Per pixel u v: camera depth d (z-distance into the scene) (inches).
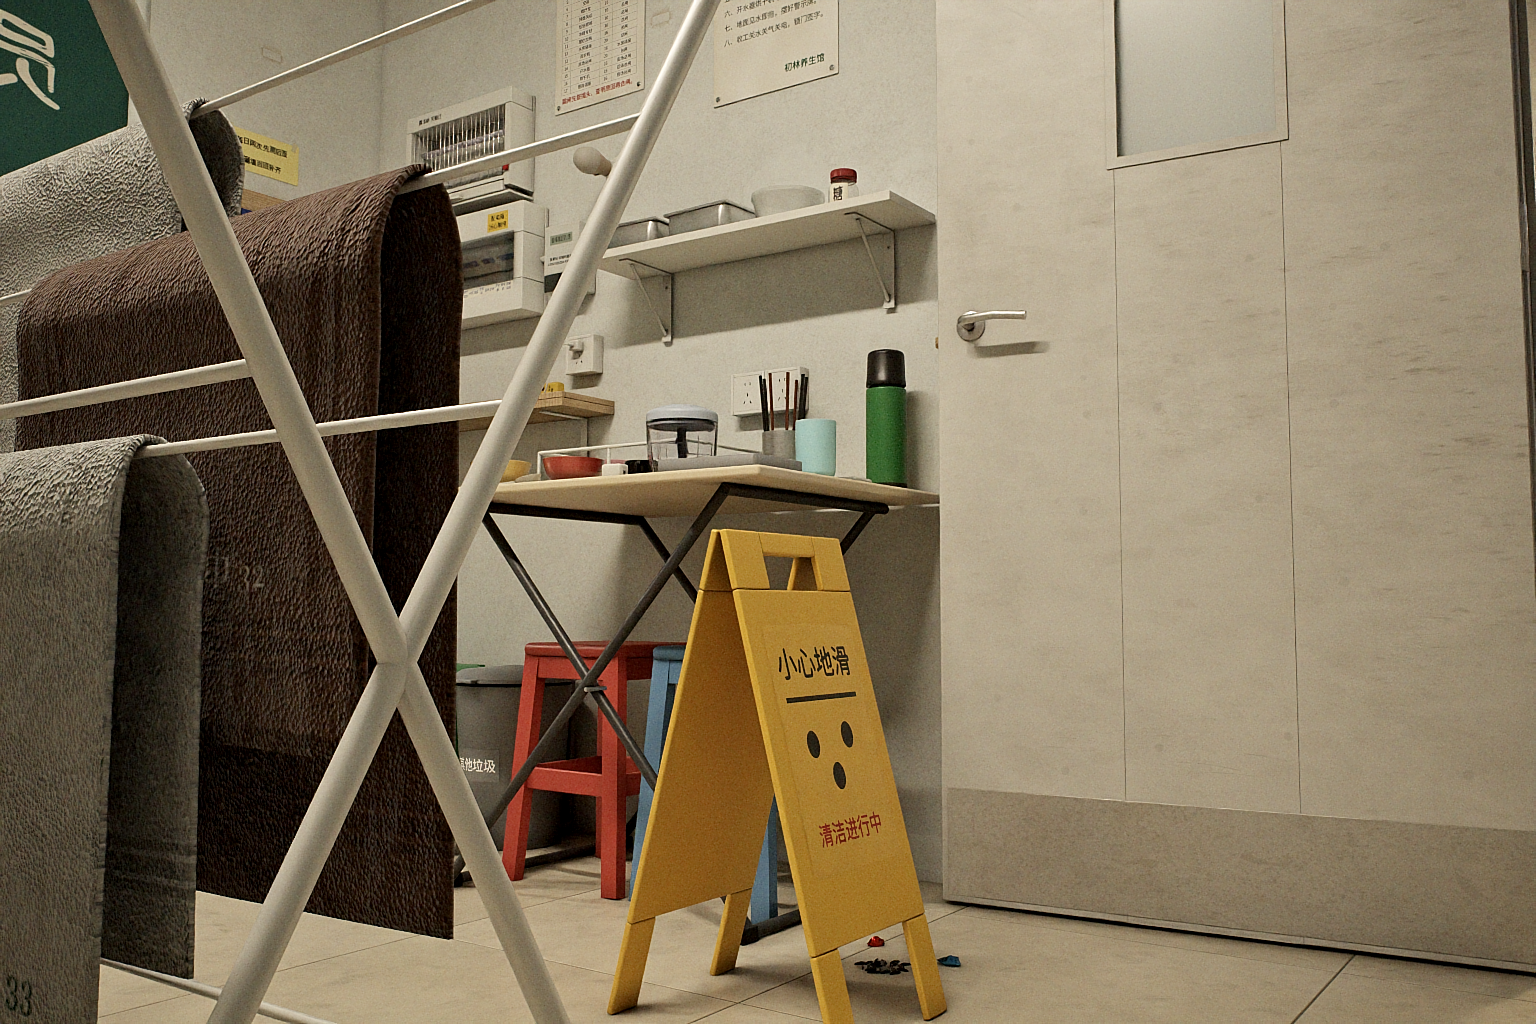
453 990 66.57
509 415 21.84
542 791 106.18
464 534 20.82
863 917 59.93
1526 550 70.83
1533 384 74.24
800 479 78.64
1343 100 77.24
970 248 88.78
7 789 29.90
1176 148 81.98
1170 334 81.48
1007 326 87.02
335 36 132.46
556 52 121.65
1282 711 76.59
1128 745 81.01
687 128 111.83
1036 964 71.82
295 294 29.49
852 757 63.29
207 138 42.52
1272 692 76.95
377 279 27.99
